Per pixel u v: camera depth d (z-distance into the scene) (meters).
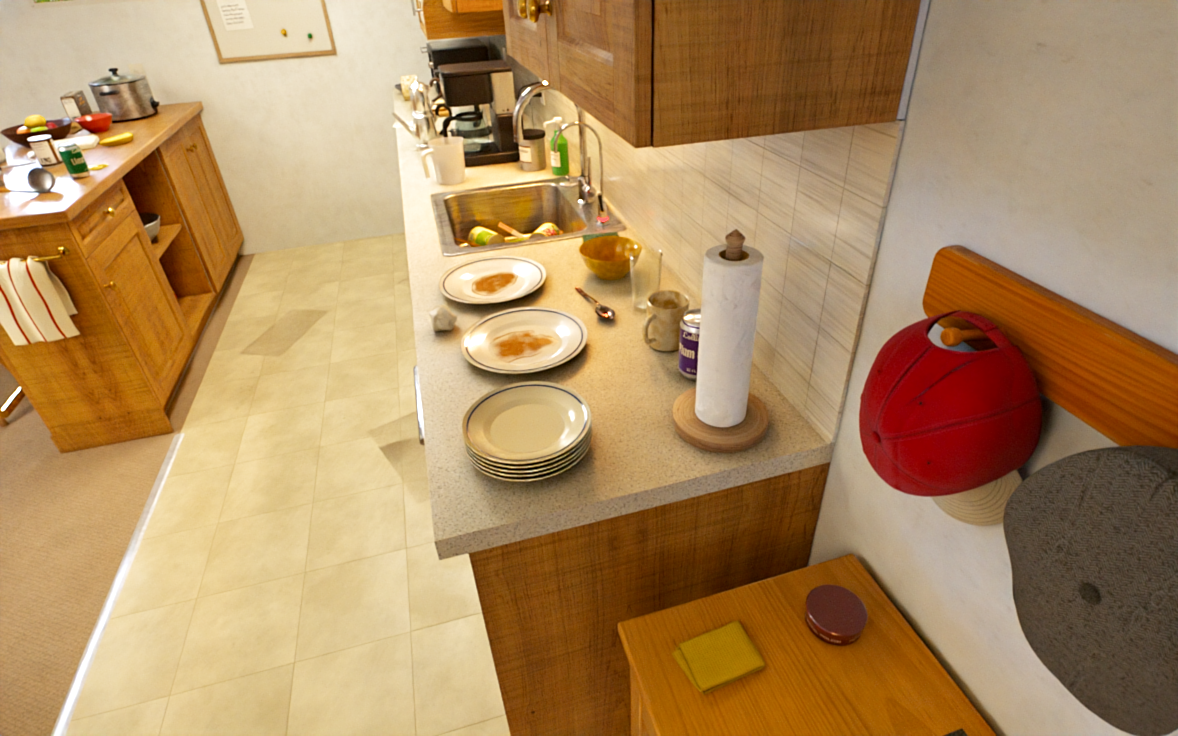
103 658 1.688
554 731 1.194
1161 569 0.425
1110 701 0.496
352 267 3.795
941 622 0.821
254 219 3.930
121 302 2.309
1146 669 0.449
